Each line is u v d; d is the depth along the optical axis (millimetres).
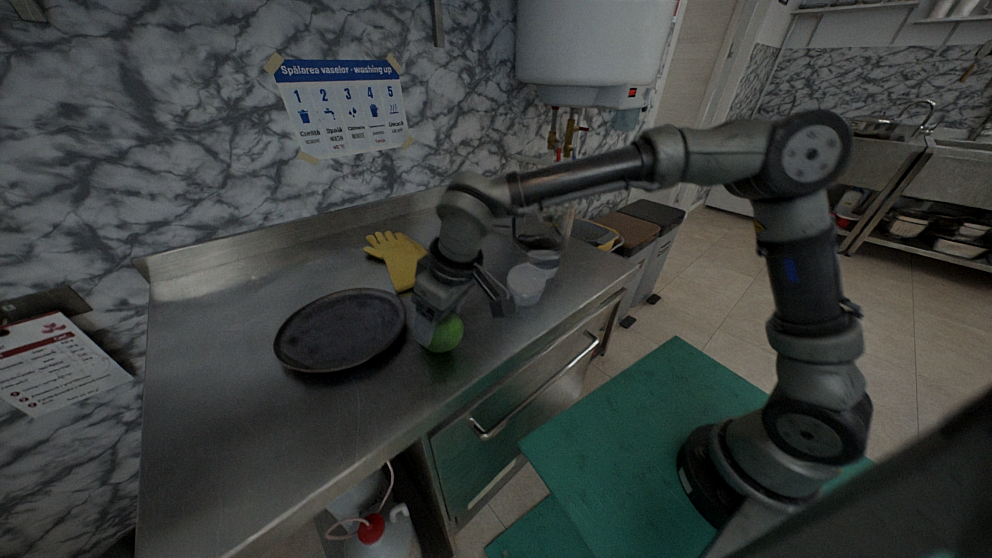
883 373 1613
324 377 465
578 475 506
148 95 560
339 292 609
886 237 2508
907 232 2375
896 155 2260
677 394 637
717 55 2540
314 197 816
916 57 2437
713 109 2723
